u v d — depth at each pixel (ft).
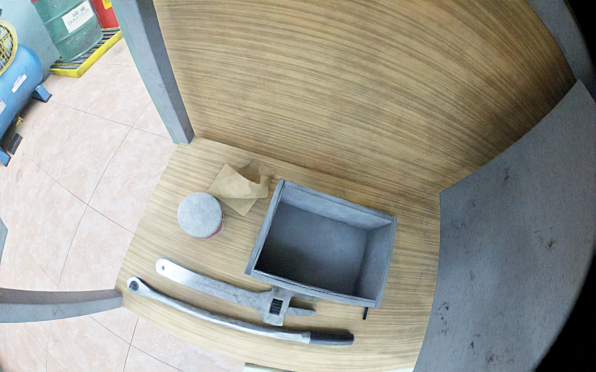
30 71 2.249
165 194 1.633
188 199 1.387
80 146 2.528
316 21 0.855
